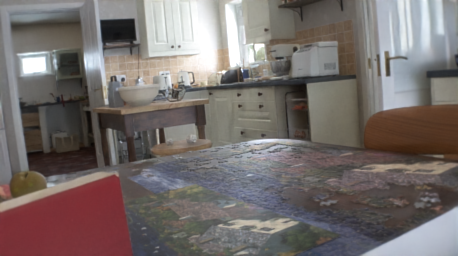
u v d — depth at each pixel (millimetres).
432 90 2323
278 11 4130
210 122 5009
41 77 7599
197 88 4862
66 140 7149
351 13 3532
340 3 3628
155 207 626
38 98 7601
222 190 690
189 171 871
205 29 5525
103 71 4061
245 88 4199
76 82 7928
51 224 302
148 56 4881
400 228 443
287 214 537
